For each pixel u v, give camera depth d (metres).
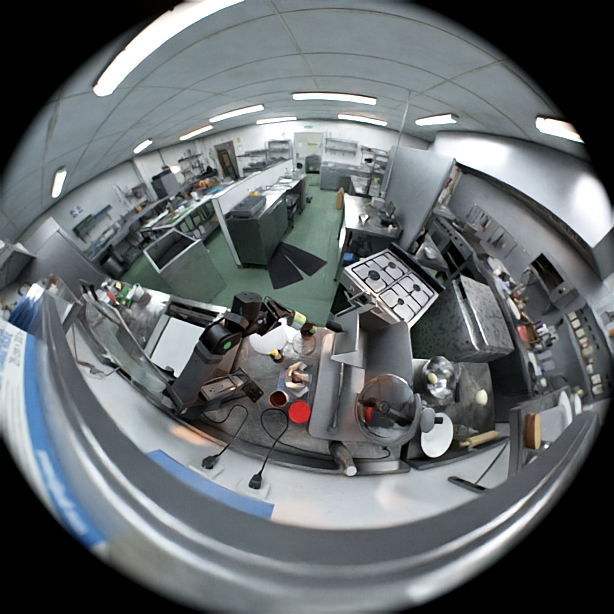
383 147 3.081
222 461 0.332
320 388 0.602
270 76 0.564
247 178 1.737
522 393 0.451
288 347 0.779
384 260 1.131
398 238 1.324
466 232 1.691
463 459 0.295
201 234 2.607
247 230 1.672
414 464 0.369
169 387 0.267
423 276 0.990
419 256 1.216
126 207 2.285
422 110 0.770
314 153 5.629
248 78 0.543
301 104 1.543
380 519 0.134
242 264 2.257
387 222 1.426
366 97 0.904
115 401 0.300
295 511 0.180
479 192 1.367
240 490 0.216
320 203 3.785
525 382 0.453
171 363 0.506
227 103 1.069
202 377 0.292
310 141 5.110
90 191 1.139
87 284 0.154
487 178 1.007
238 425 0.560
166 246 1.466
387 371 0.484
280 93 1.018
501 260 1.195
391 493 0.231
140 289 0.952
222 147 4.720
